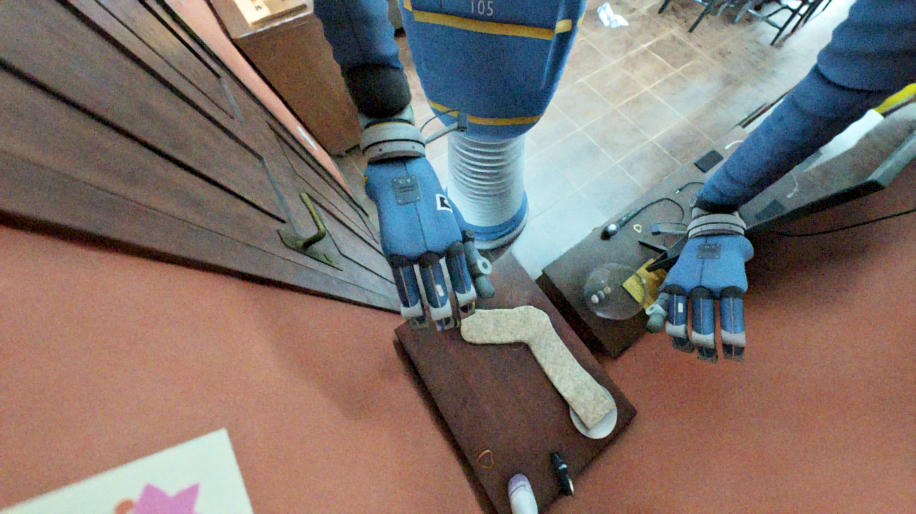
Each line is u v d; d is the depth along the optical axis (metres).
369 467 0.281
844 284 0.504
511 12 0.524
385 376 0.454
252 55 1.082
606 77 2.146
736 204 0.466
